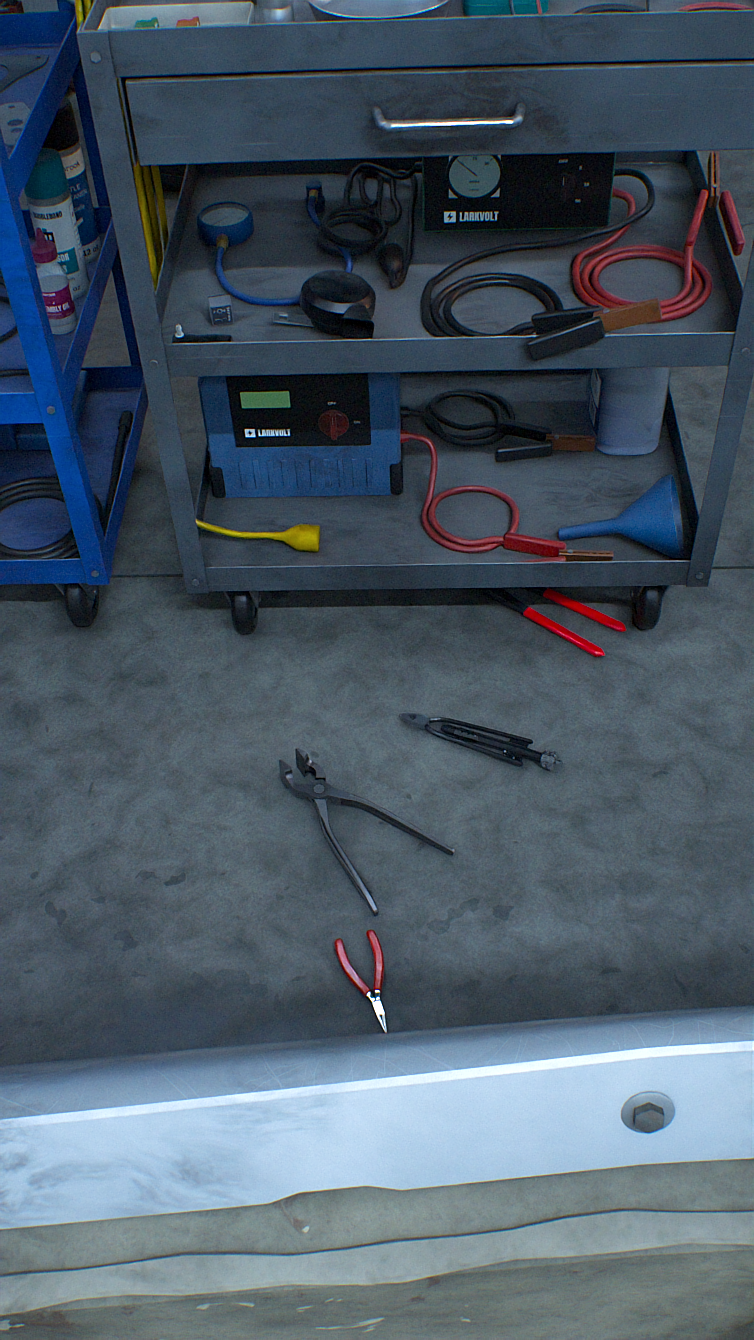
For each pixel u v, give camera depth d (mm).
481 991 1453
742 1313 497
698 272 1572
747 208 2616
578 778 1651
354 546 1775
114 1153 466
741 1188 453
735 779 1639
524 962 1476
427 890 1547
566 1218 454
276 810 1636
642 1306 491
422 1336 510
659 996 1440
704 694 1738
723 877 1542
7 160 1326
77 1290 465
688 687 1748
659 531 1676
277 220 1705
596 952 1481
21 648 1849
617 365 1449
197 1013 1449
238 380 1697
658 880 1543
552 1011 1433
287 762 1688
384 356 1448
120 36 1190
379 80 1213
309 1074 458
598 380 1825
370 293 1491
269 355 1450
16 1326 482
